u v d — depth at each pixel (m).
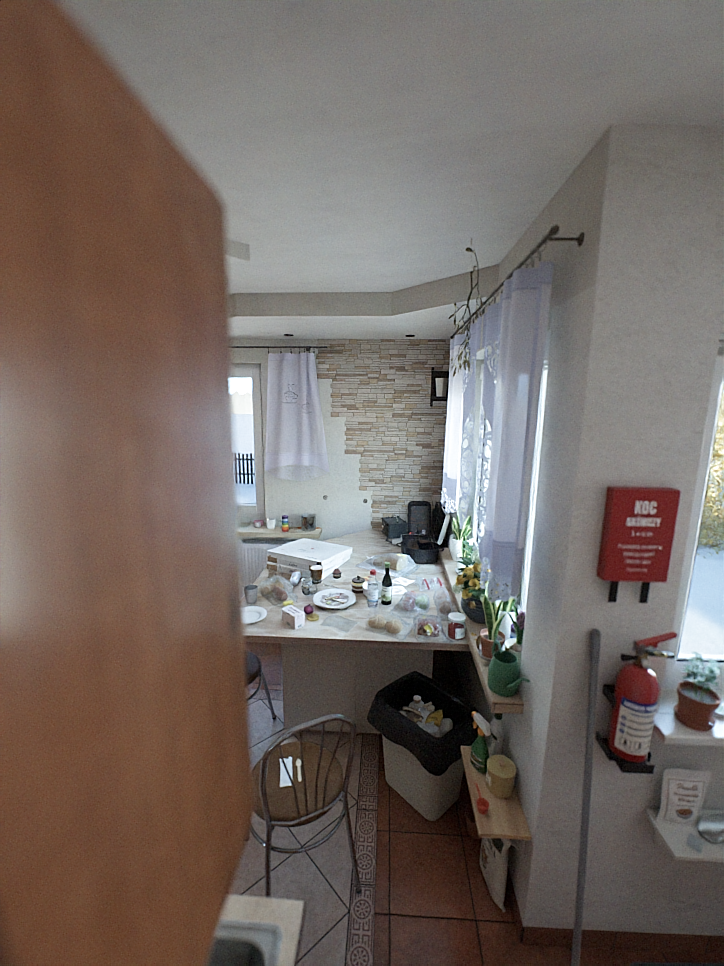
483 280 2.151
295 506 3.938
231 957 0.858
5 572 0.177
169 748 0.320
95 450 0.232
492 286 2.117
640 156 1.034
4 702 0.178
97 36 0.784
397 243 1.831
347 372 3.676
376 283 2.449
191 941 0.360
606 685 1.302
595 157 1.102
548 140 1.095
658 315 1.101
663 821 1.326
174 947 0.329
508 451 1.404
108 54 0.827
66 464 0.211
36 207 0.188
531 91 0.921
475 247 1.864
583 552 1.232
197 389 0.356
